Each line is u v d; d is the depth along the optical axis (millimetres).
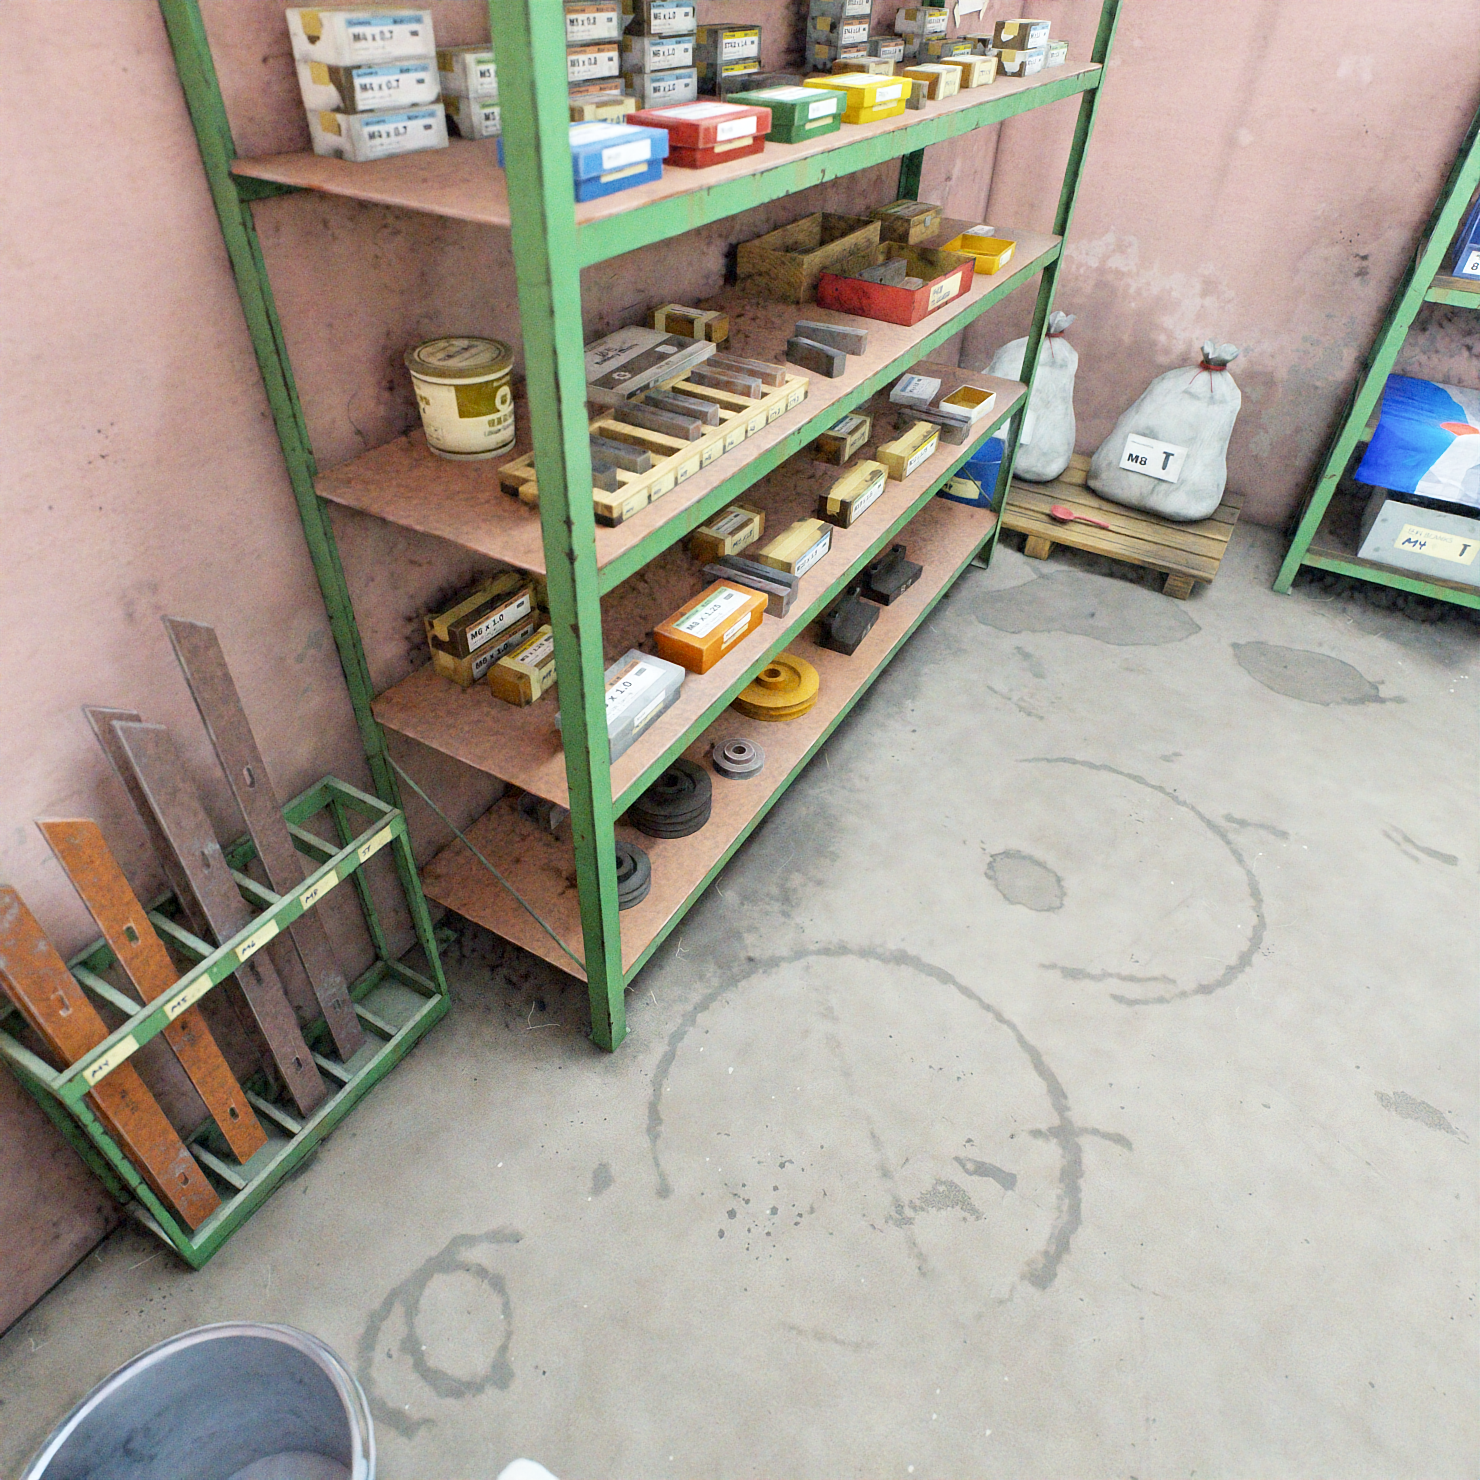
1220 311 2543
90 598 899
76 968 1000
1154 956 1578
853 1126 1335
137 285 839
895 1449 1052
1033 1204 1261
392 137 895
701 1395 1084
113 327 834
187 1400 920
